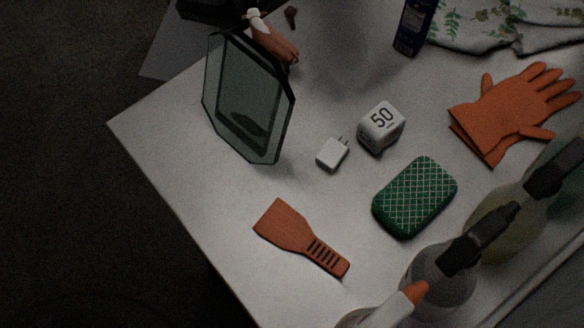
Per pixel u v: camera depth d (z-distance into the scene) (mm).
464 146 998
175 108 1037
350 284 909
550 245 928
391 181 941
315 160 982
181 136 1015
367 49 1079
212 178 983
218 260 927
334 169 974
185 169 990
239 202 965
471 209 954
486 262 906
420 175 936
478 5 1104
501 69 1057
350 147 1001
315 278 914
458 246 625
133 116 1032
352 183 975
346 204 961
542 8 1098
